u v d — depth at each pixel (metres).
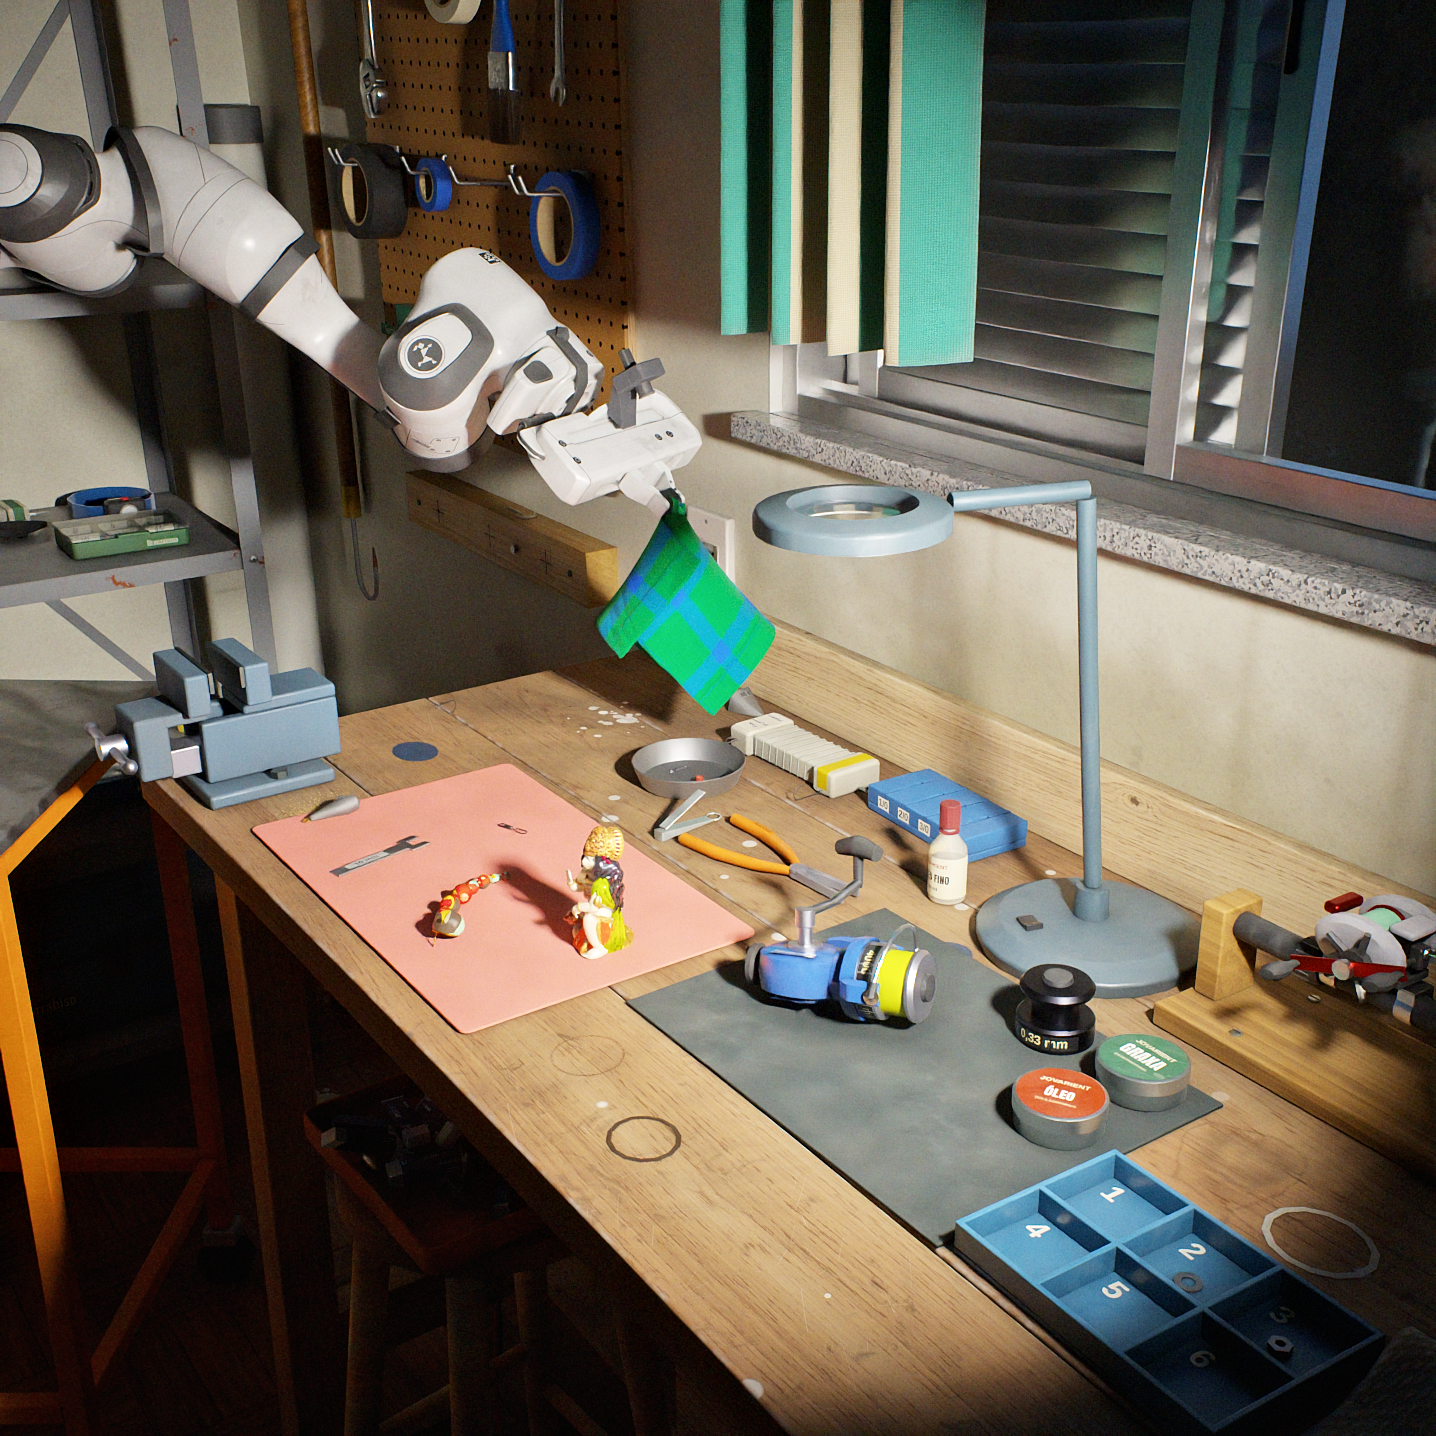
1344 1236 1.039
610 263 1.914
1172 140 1.351
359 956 1.357
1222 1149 1.116
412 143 2.242
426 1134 1.554
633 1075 1.197
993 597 1.549
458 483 2.388
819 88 1.390
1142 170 1.385
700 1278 1.005
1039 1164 1.096
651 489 1.621
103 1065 2.646
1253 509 1.313
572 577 2.109
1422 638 1.162
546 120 1.957
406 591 2.659
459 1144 1.592
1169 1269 1.004
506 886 1.455
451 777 1.669
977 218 1.318
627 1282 1.026
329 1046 2.861
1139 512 1.390
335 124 2.473
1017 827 1.508
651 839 1.545
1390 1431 0.884
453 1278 1.488
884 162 1.367
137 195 1.646
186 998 2.161
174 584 2.871
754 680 1.866
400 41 2.204
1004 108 1.499
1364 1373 0.932
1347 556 1.255
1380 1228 1.046
